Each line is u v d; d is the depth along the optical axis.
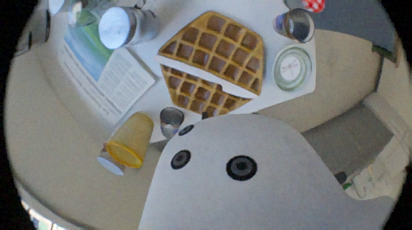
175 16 0.140
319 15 0.240
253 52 0.162
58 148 0.179
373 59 0.498
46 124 0.147
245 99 0.219
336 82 0.876
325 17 0.220
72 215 0.125
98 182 0.293
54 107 0.186
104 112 0.241
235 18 0.143
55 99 0.192
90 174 0.275
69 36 0.106
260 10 0.130
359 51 0.551
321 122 1.262
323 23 0.247
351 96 0.955
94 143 0.339
